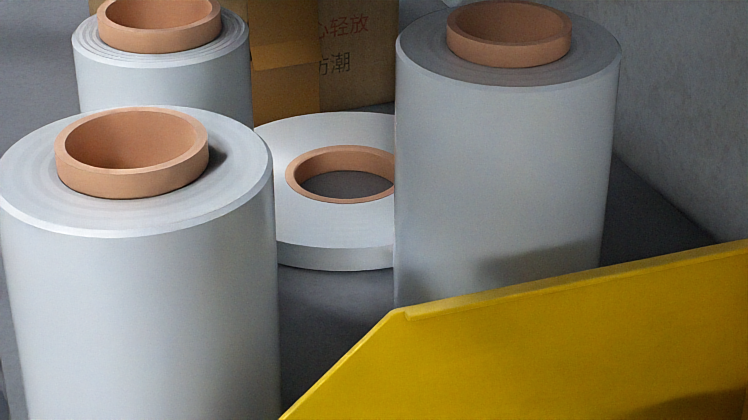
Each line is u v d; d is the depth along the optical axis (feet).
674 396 1.859
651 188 2.711
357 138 2.794
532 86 1.883
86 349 1.614
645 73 2.703
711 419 1.909
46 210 1.570
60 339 1.622
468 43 1.953
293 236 2.443
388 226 2.474
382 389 1.669
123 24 2.114
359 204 2.546
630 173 2.767
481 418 1.752
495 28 2.101
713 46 2.452
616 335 1.764
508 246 2.005
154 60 1.963
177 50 1.992
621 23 2.762
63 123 1.778
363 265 2.427
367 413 1.679
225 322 1.645
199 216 1.558
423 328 1.644
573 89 1.898
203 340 1.634
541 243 2.012
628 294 1.736
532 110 1.893
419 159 2.007
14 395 2.112
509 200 1.966
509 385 1.741
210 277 1.598
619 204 2.653
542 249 2.018
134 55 1.981
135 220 1.550
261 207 1.641
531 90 1.880
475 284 2.048
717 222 2.540
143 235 1.532
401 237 2.127
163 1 2.131
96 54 1.981
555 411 1.793
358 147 2.754
